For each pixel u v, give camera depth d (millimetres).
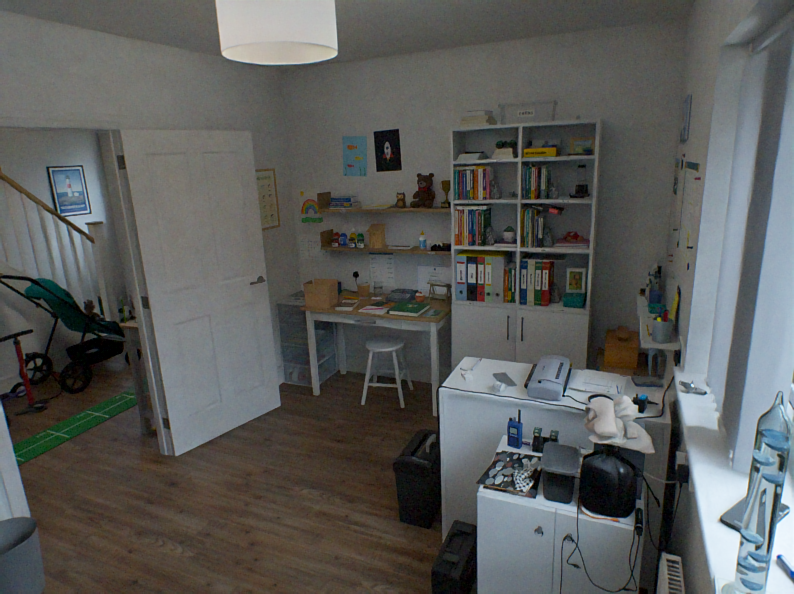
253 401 3698
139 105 2925
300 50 2106
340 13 2546
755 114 1410
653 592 2095
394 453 3227
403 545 2462
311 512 2720
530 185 3236
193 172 3125
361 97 3841
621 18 2890
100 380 4536
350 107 3896
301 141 4140
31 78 2396
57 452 3407
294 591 2226
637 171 3225
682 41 2967
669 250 3067
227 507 2789
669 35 2985
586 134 3266
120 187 2892
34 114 2404
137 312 3082
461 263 3540
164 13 2418
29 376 4484
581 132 3275
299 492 2888
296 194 4283
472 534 2212
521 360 3490
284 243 4248
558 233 3487
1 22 2269
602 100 3206
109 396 4210
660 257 3294
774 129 1195
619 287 3439
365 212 4066
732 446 1379
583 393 2162
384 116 3805
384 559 2381
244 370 3605
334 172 4089
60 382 4152
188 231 3151
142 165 2887
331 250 4047
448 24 2855
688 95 2425
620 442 1627
